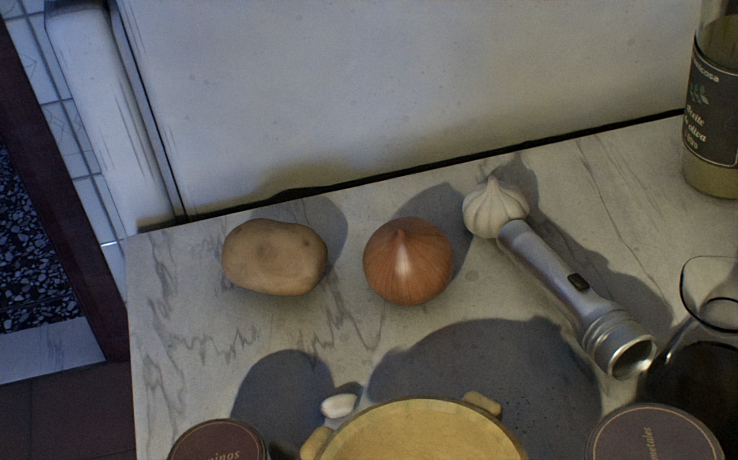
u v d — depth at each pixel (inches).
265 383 33.10
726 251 34.71
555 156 38.59
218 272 36.49
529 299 34.23
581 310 31.92
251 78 35.83
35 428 75.50
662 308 33.42
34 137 63.23
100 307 74.29
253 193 39.43
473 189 36.38
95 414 75.77
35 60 59.86
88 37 33.52
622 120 40.55
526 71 37.96
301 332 34.32
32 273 86.00
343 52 35.83
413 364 32.98
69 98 62.16
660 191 36.85
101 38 33.72
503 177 38.14
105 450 73.60
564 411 31.25
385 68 36.64
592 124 40.39
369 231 37.04
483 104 38.63
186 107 36.13
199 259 37.01
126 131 36.34
